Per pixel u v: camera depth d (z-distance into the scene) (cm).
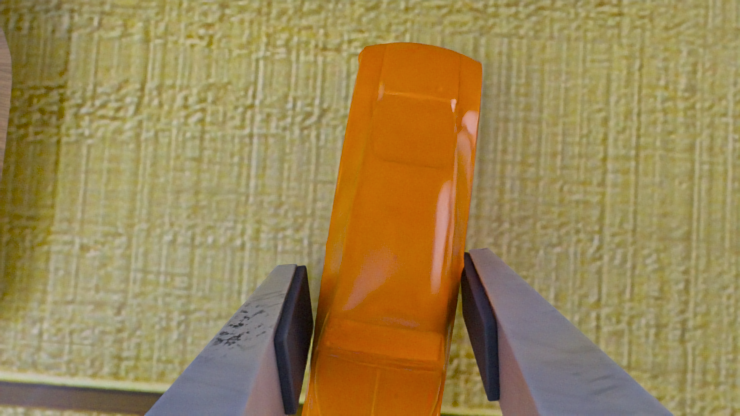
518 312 9.9
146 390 14.0
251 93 14.4
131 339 14.1
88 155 14.4
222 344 9.8
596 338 13.9
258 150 14.3
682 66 14.3
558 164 14.2
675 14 14.4
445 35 14.4
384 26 14.5
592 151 14.2
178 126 14.4
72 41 14.6
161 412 8.1
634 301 14.0
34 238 14.3
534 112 14.3
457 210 11.2
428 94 11.8
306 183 14.3
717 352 13.9
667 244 14.0
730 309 13.9
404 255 10.4
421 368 11.5
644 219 14.1
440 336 10.7
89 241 14.3
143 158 14.4
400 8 14.5
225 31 14.5
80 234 14.3
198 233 14.2
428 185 10.8
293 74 14.4
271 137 14.3
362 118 11.9
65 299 14.2
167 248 14.2
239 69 14.4
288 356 10.2
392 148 11.2
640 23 14.4
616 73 14.3
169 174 14.3
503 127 14.3
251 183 14.3
